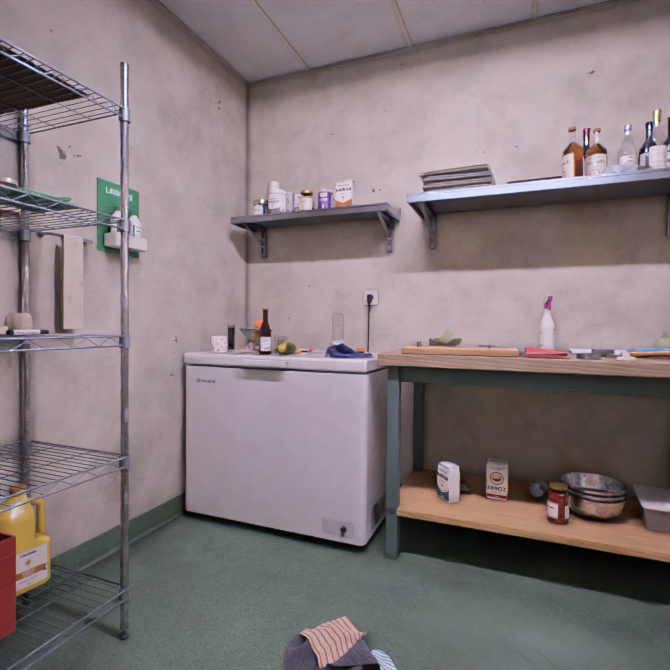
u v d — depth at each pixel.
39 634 1.438
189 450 2.279
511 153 2.293
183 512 2.365
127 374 1.405
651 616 1.558
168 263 2.244
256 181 2.855
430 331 2.460
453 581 1.756
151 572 1.799
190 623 1.496
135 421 2.067
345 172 2.630
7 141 1.533
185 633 1.447
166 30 2.206
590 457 2.182
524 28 2.261
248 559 1.905
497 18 2.232
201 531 2.157
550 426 2.246
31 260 1.615
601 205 2.148
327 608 1.581
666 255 2.055
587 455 2.187
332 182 2.662
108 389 1.928
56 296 1.704
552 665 1.327
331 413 1.984
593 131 2.013
